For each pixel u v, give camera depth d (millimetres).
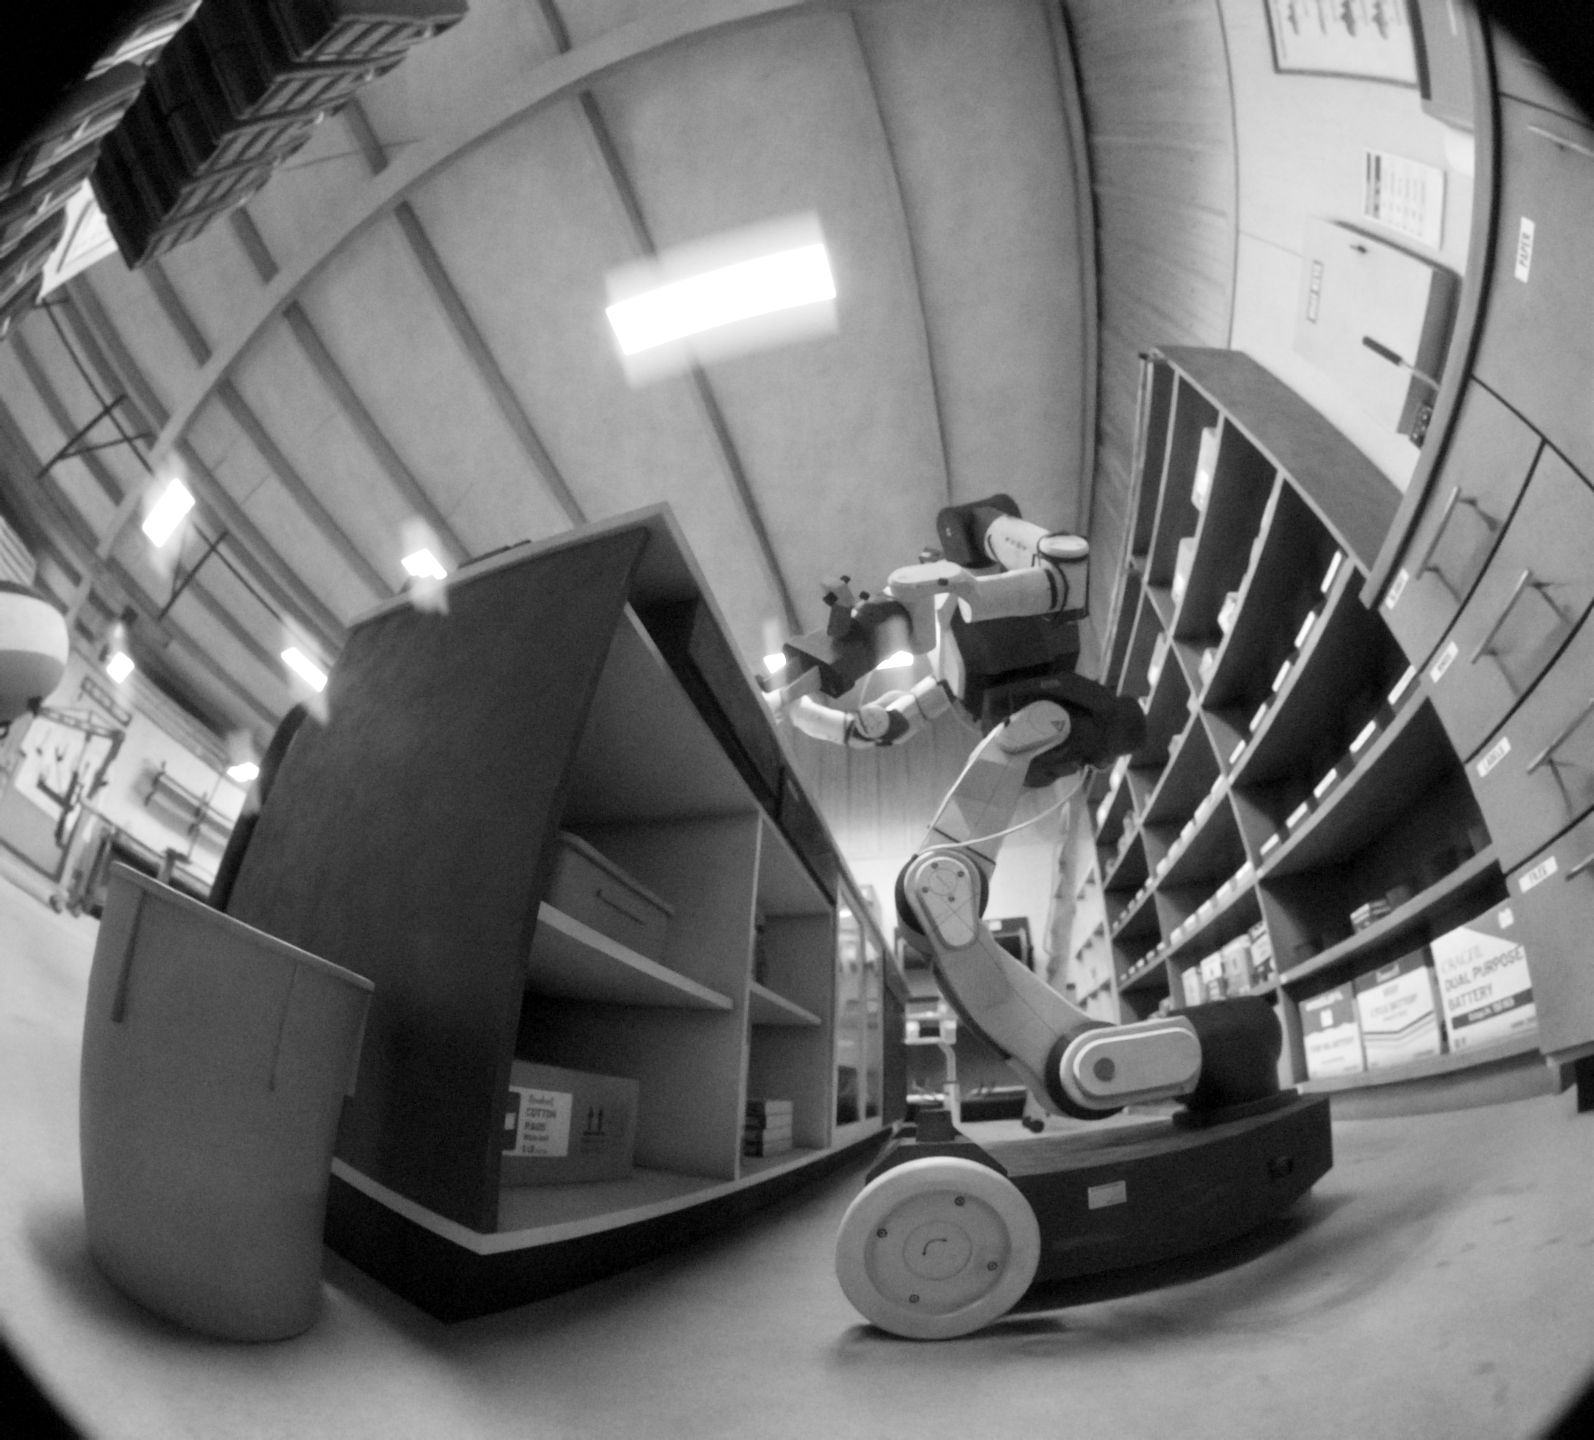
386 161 1671
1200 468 1522
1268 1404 114
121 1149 106
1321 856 1306
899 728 1349
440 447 3785
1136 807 2678
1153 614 2311
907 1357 322
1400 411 730
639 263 2542
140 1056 145
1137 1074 610
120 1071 131
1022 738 930
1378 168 377
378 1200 308
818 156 2035
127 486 3179
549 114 1681
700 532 4544
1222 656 1593
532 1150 510
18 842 1774
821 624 5379
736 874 1019
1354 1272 219
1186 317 1701
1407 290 515
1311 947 1184
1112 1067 623
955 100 1626
